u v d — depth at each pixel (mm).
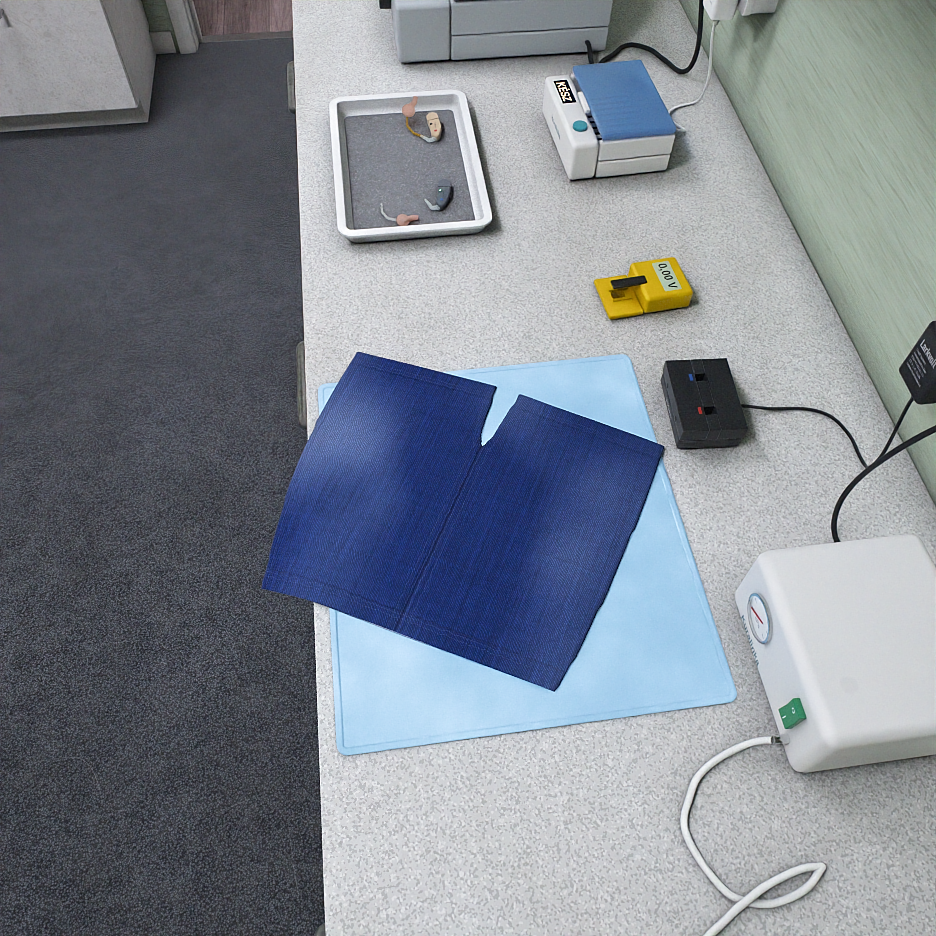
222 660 1627
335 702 690
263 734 1551
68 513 1801
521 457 822
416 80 1174
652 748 676
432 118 1103
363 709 688
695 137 1113
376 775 661
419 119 1119
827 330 927
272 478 1857
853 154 885
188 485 1844
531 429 838
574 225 1015
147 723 1559
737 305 946
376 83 1169
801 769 649
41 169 2421
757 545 779
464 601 738
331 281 957
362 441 831
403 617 729
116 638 1648
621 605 742
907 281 817
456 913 609
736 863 630
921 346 691
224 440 1911
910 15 772
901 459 834
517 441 829
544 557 763
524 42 1185
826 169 940
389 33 1238
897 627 639
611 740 679
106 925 1378
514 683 701
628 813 648
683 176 1068
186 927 1378
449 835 638
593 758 671
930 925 609
